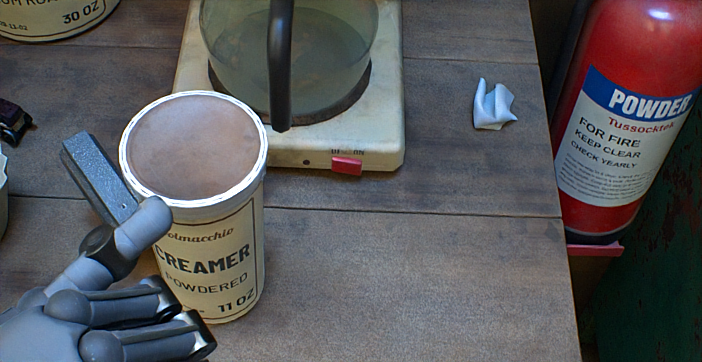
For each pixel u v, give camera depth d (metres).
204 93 0.542
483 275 0.663
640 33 0.838
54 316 0.250
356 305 0.644
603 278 1.497
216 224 0.518
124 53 0.785
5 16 0.759
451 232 0.685
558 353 0.627
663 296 1.217
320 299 0.645
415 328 0.634
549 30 1.042
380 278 0.658
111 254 0.276
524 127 0.753
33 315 0.249
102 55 0.782
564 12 1.018
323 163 0.696
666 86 0.868
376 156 0.687
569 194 1.047
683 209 1.162
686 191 1.154
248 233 0.551
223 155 0.516
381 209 0.697
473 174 0.721
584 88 0.930
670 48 0.835
